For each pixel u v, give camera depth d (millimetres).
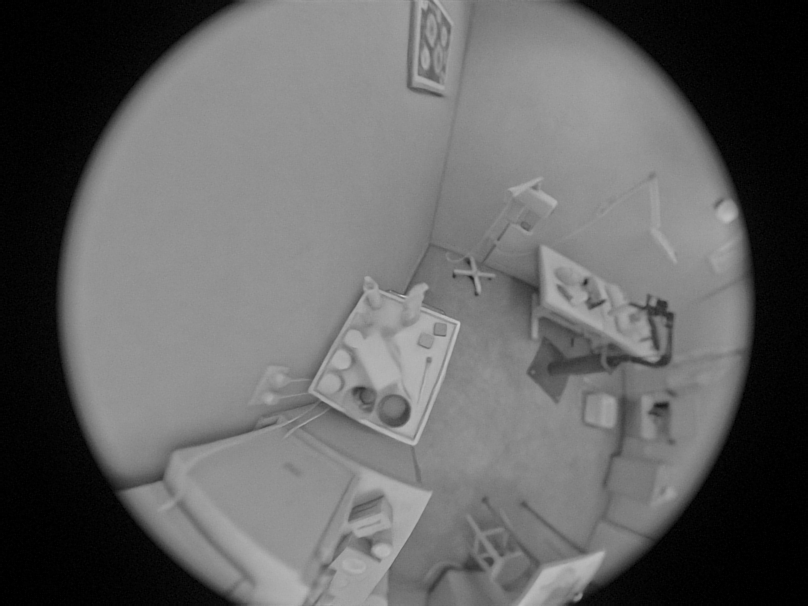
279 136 143
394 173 497
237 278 187
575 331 1450
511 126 652
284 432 317
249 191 152
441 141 773
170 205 72
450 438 1021
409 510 260
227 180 118
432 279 1671
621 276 965
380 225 587
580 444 888
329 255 390
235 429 221
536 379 1211
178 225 88
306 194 244
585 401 1084
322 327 484
